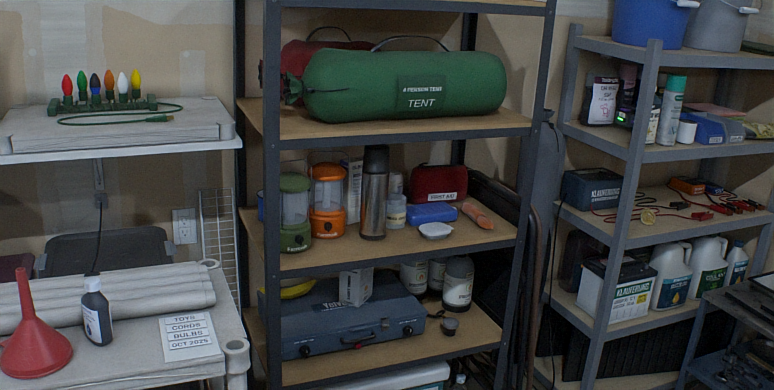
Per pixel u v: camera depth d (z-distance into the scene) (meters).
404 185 2.140
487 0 1.547
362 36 1.899
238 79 1.782
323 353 1.830
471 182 2.144
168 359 0.914
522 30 2.125
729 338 2.620
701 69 2.557
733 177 2.659
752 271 2.533
